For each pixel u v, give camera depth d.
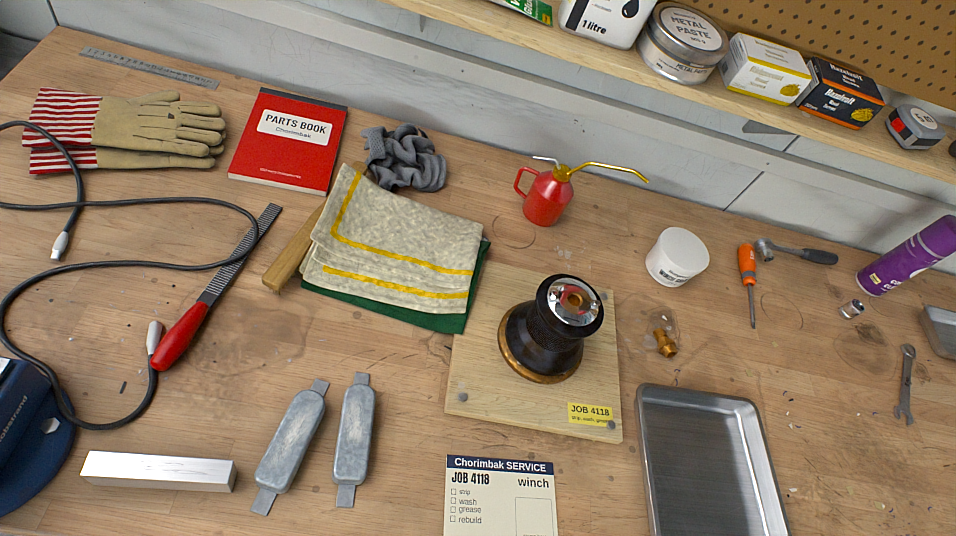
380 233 0.829
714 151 1.006
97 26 0.923
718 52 0.732
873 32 0.800
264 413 0.666
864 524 0.821
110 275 0.706
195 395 0.655
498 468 0.708
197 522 0.586
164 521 0.578
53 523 0.551
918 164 0.833
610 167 0.858
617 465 0.760
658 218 1.074
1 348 0.624
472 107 0.997
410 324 0.790
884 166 1.031
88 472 0.545
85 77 0.868
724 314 0.981
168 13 0.892
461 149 1.023
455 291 0.801
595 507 0.718
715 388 0.883
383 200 0.865
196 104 0.858
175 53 0.954
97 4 0.889
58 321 0.657
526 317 0.766
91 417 0.612
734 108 0.778
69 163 0.755
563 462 0.740
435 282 0.807
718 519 0.757
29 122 0.749
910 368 1.035
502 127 1.029
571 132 1.025
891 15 0.778
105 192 0.768
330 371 0.718
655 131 0.980
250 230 0.791
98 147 0.787
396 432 0.699
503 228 0.944
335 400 0.699
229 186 0.832
